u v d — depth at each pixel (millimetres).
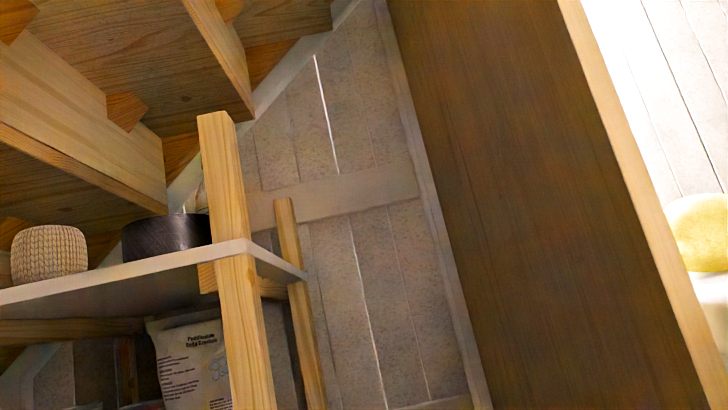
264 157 1018
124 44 666
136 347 921
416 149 992
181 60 731
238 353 459
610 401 384
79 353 920
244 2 888
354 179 982
